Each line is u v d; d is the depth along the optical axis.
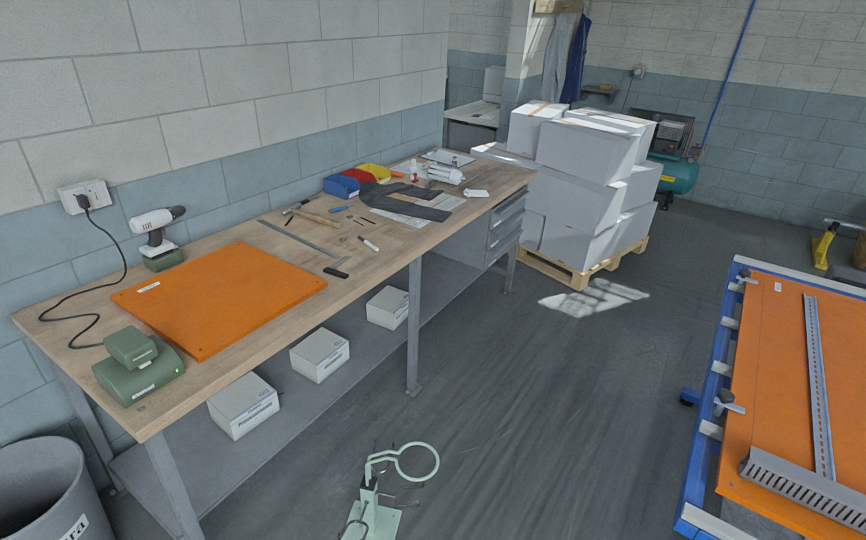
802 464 1.033
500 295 3.194
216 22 1.641
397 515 1.817
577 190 3.038
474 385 2.448
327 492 1.895
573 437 2.184
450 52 5.748
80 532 1.415
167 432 1.894
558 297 3.203
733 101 4.324
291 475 1.954
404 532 1.768
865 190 4.050
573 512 1.865
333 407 2.281
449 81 5.920
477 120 4.361
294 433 1.916
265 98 1.907
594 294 3.254
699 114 4.520
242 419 1.862
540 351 2.706
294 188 2.198
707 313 3.110
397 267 1.779
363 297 2.782
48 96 1.316
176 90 1.603
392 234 1.969
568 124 3.218
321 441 2.107
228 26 1.682
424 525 1.794
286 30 1.886
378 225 2.038
